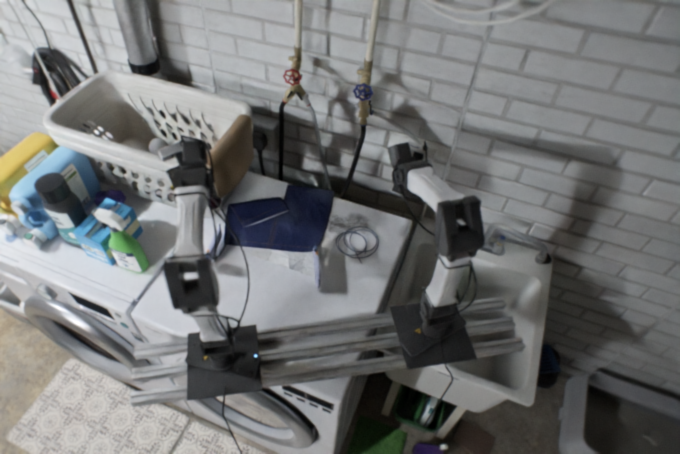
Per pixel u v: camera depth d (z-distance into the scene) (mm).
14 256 1545
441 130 1518
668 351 1844
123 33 1591
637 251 1558
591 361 2088
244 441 2106
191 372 1249
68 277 1492
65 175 1510
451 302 1188
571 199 1510
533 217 1626
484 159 1532
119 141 1824
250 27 1521
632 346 1912
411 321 1337
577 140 1353
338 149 1765
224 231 1600
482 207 1692
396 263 1538
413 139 1522
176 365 1268
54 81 2012
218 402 1769
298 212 1649
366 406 2199
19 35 2024
